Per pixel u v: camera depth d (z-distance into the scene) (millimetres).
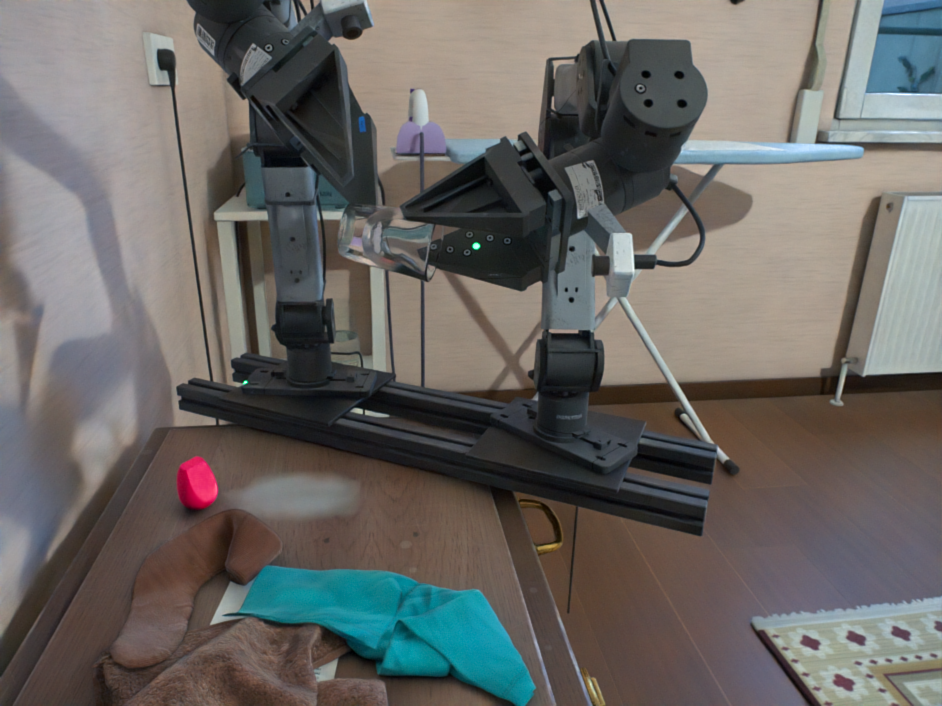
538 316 2229
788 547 1640
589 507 825
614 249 507
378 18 1864
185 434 990
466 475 883
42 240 807
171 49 1325
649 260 509
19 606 729
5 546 706
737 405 2377
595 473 817
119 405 1031
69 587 705
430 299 2160
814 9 2007
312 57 501
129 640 597
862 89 2137
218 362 1689
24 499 747
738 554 1613
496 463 840
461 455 876
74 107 907
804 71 2067
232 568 683
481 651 601
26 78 782
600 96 522
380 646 601
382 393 1046
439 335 2206
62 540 833
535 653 617
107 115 1021
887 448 2105
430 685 582
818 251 2280
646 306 2267
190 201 1476
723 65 2029
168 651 588
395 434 914
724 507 1794
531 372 884
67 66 890
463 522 800
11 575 716
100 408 960
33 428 771
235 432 998
